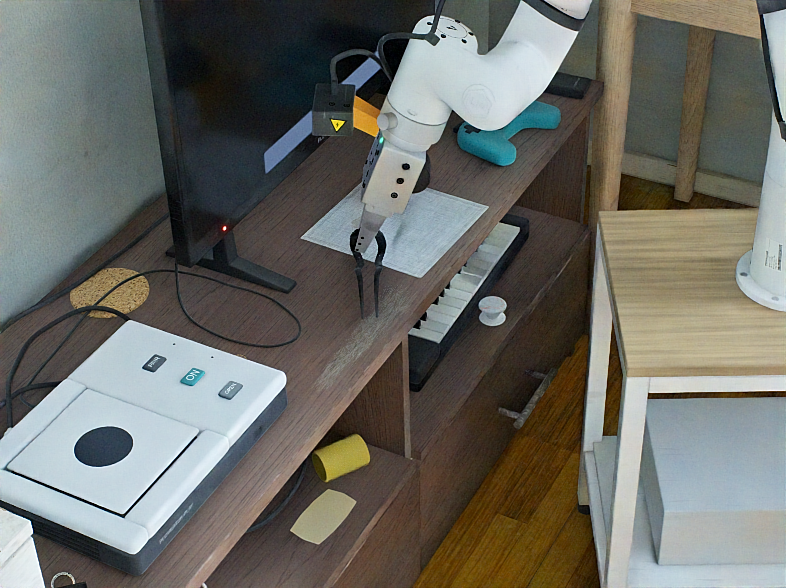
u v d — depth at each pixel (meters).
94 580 1.419
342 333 1.708
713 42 2.636
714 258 1.790
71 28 1.734
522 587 2.073
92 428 1.506
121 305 1.753
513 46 1.639
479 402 2.050
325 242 1.852
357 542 1.784
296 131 1.851
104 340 1.709
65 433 1.501
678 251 1.803
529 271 2.201
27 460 1.471
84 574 1.425
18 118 1.693
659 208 2.809
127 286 1.782
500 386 2.115
